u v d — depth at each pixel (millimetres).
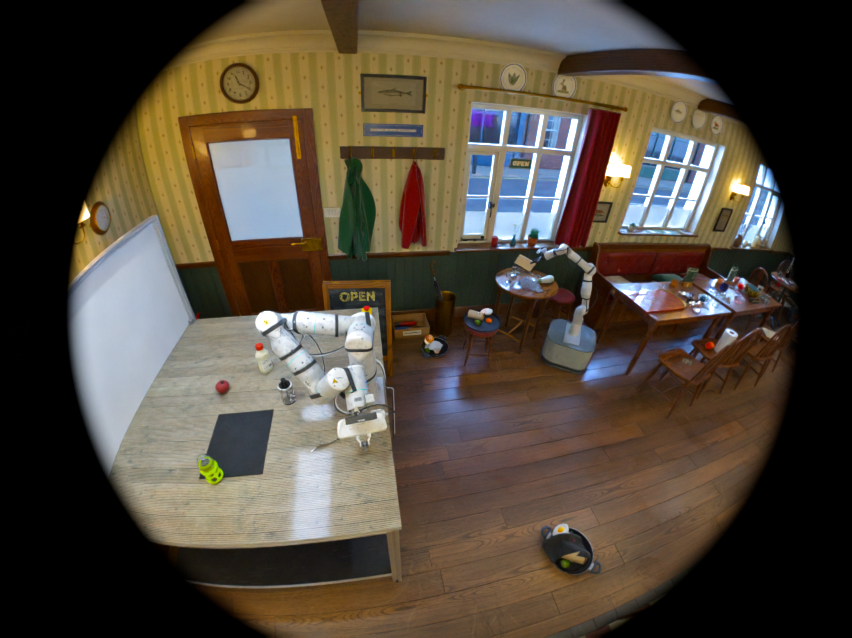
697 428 2569
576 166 2938
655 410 2744
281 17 1547
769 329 3181
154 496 1083
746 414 2682
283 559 1483
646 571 1642
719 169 3375
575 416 2675
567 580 1643
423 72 2352
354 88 2322
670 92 2727
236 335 1961
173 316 1839
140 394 1460
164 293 1755
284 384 1492
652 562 1685
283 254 2945
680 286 3254
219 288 3006
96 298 1185
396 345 3331
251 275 3002
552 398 2838
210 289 2990
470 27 1834
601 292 3535
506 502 2047
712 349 2821
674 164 3353
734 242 4171
